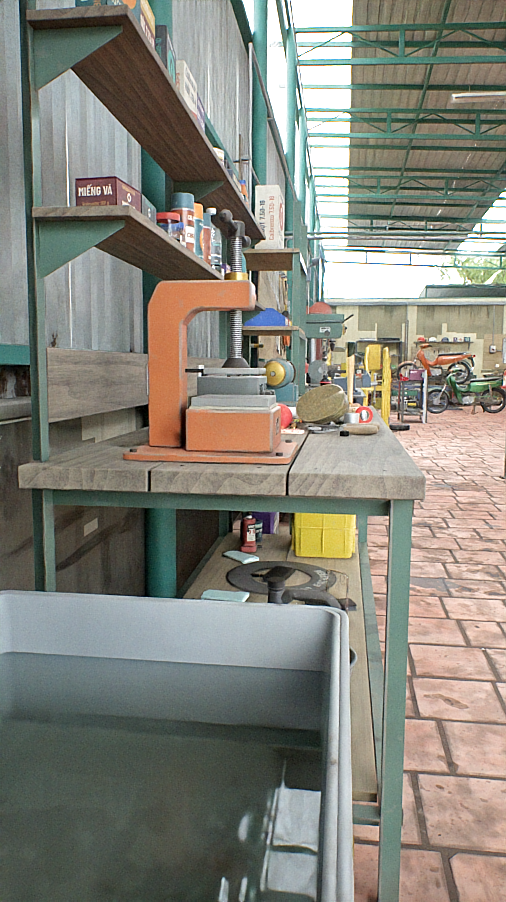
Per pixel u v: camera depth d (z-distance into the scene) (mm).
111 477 1174
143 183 2269
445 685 2197
